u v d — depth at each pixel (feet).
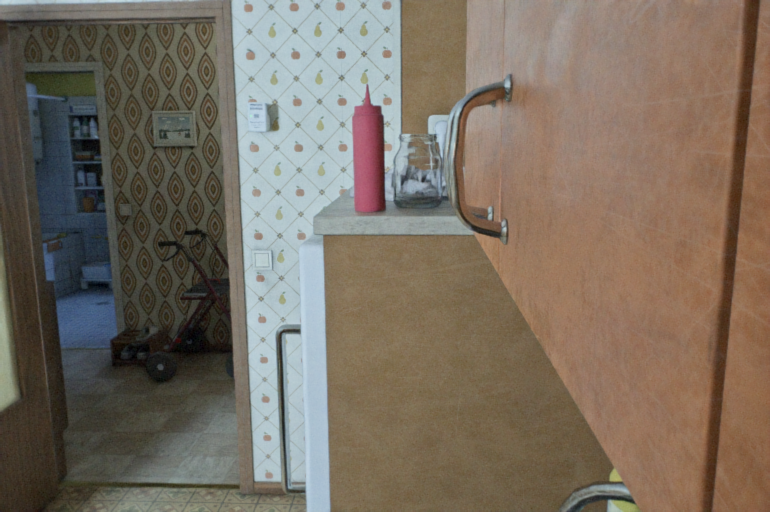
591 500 2.405
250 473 9.165
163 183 14.706
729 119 0.481
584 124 0.894
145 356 14.495
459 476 3.516
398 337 3.389
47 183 22.089
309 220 8.486
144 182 14.724
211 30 14.032
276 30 8.065
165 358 13.419
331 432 3.507
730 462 0.479
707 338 0.517
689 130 0.552
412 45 5.124
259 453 9.136
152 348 14.403
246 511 8.806
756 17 0.463
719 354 0.509
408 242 3.294
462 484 3.524
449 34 5.095
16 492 8.334
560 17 1.043
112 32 14.147
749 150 0.452
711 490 0.531
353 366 3.431
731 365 0.478
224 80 8.178
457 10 5.059
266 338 8.816
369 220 3.280
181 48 14.135
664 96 0.607
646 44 0.654
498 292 3.318
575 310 0.943
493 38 1.939
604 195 0.799
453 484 3.527
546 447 3.460
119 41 14.175
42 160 21.951
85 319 18.258
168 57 14.184
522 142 1.412
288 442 3.690
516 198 1.495
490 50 2.016
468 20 2.855
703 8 0.525
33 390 8.703
